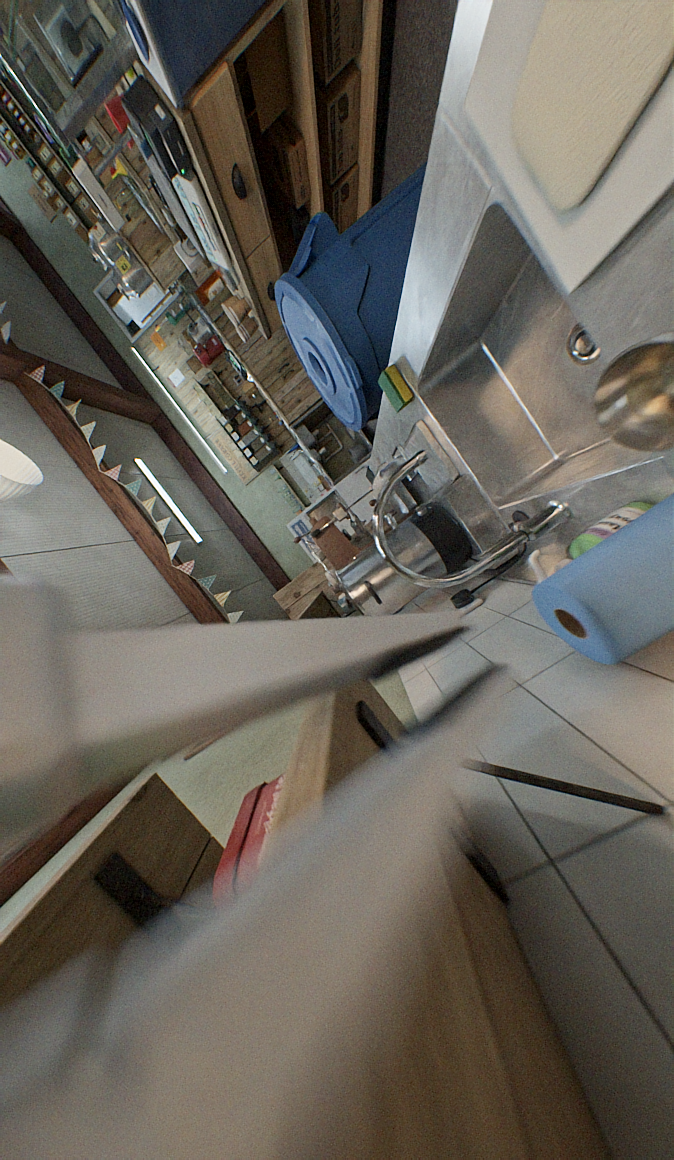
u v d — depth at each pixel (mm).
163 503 3864
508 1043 105
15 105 3875
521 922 196
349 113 1086
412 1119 59
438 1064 73
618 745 252
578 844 213
